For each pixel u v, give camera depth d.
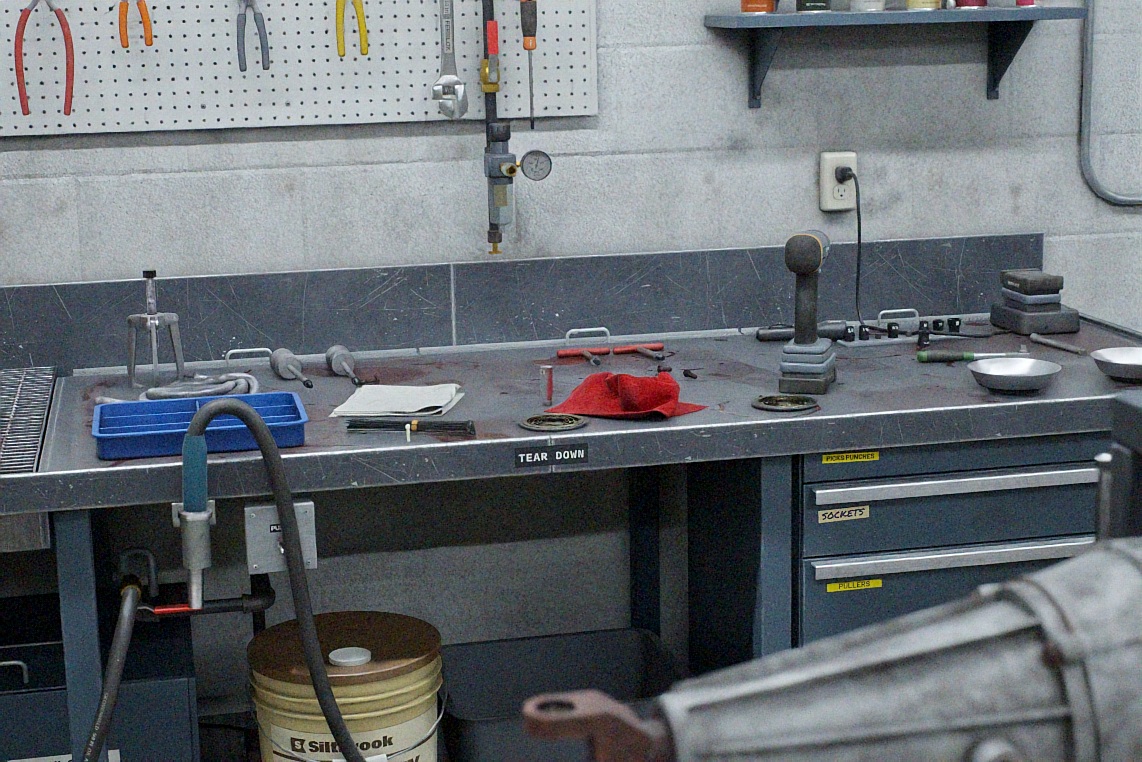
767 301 3.784
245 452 2.799
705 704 1.233
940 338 3.545
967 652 1.255
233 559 3.670
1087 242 3.940
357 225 3.600
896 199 3.829
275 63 3.486
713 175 3.736
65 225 3.482
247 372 3.390
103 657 3.107
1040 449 3.026
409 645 2.960
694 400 3.084
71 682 2.755
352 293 3.598
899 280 3.838
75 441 2.891
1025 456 3.022
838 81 3.755
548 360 3.440
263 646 2.970
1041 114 3.864
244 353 3.574
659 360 3.412
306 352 3.600
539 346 3.668
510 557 3.793
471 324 3.660
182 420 2.918
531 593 3.818
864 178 3.806
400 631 3.026
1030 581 1.302
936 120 3.816
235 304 3.553
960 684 1.240
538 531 3.796
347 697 2.855
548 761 3.247
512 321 3.677
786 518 2.954
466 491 3.747
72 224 3.484
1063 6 3.830
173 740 3.037
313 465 2.737
